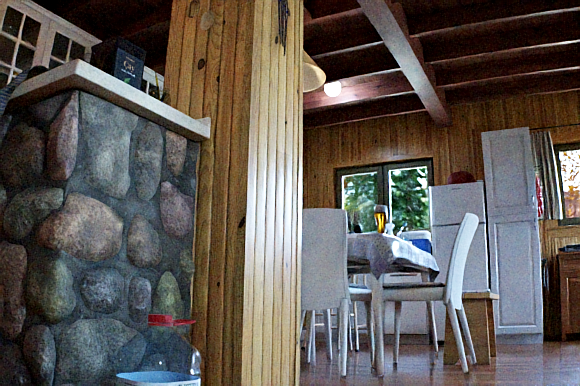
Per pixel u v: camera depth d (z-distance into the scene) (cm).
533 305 428.7
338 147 623.3
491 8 358.1
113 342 112.4
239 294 134.5
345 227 249.0
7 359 103.9
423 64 430.0
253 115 146.4
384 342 496.4
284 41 165.9
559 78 469.3
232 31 155.4
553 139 497.0
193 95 157.8
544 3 337.6
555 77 471.6
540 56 433.1
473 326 293.5
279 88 164.0
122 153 120.4
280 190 158.6
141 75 135.8
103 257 114.0
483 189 472.9
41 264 103.0
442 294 251.4
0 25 287.1
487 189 469.9
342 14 363.5
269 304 146.5
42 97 118.1
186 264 139.9
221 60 155.2
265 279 145.9
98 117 114.8
